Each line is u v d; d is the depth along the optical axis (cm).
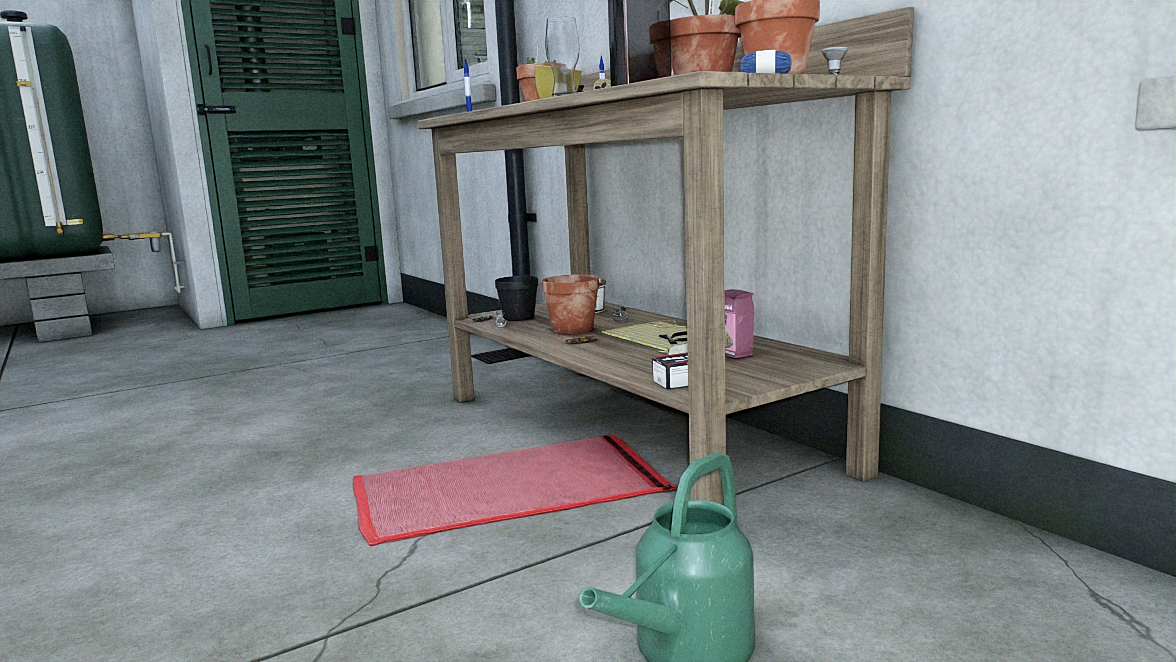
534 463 192.4
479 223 338.1
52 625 132.0
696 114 134.9
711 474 148.2
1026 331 146.7
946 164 155.0
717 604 109.2
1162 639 115.4
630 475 183.2
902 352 170.0
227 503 177.9
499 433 216.0
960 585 131.9
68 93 356.4
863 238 164.3
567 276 222.3
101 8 417.4
